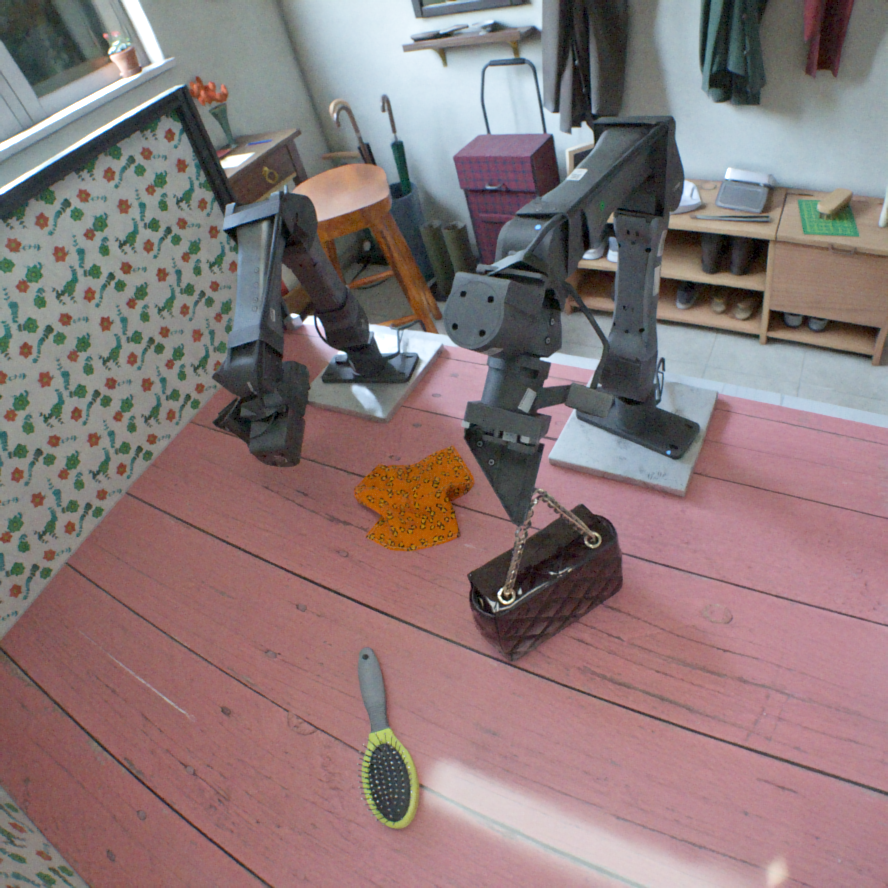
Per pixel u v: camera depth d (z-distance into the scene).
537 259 0.551
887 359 1.982
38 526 0.993
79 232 0.948
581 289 2.509
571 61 1.886
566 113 2.032
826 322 2.041
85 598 0.983
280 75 2.484
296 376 0.854
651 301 0.795
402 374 1.163
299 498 1.036
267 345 0.782
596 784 0.642
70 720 0.822
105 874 0.660
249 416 0.812
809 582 0.742
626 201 0.729
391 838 0.643
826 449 0.871
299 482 1.062
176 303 1.162
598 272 2.569
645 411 0.909
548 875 0.586
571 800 0.636
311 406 1.195
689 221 1.959
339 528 0.973
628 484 0.912
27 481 0.961
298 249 0.894
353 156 2.699
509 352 0.549
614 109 1.989
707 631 0.734
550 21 1.801
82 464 1.053
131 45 1.976
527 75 2.161
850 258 1.759
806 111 1.792
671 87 1.953
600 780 0.644
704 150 2.065
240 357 0.771
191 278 1.179
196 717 0.793
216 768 0.737
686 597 0.771
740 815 0.583
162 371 1.170
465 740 0.708
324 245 1.974
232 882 0.633
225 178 1.154
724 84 1.767
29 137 1.668
